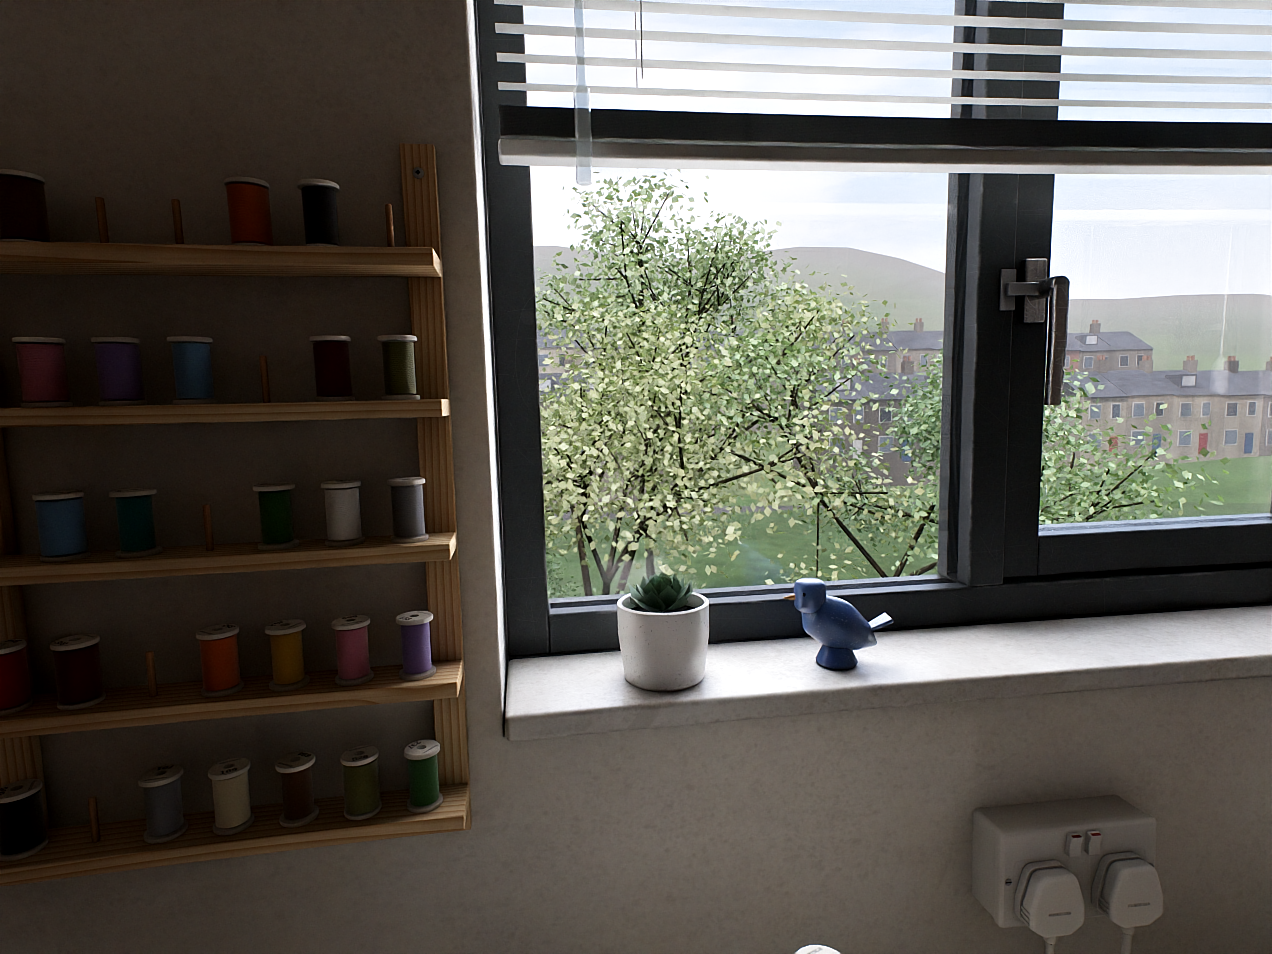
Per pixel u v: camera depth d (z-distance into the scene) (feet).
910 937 2.180
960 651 2.257
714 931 2.084
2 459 1.667
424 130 1.738
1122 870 2.024
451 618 1.829
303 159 1.706
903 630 2.466
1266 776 2.301
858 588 2.514
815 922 2.128
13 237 1.497
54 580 1.547
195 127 1.667
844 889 2.130
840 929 2.143
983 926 2.213
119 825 1.743
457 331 1.799
